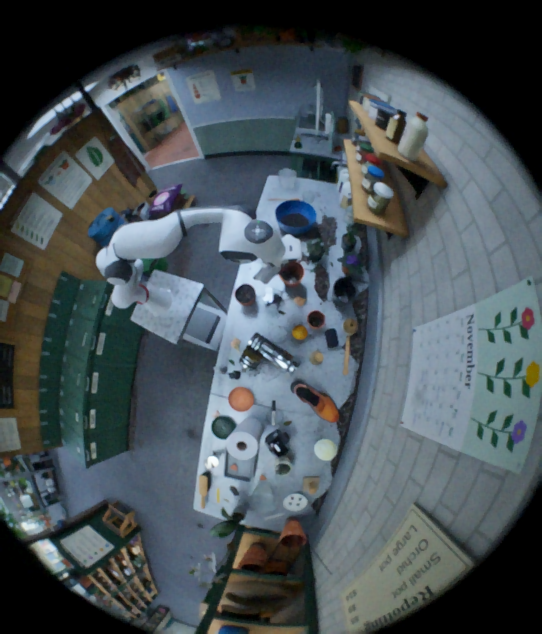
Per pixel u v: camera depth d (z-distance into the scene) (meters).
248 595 0.366
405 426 0.442
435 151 0.228
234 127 1.839
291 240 0.544
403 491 0.321
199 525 1.594
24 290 0.757
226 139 2.102
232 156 2.477
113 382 1.626
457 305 0.310
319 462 0.837
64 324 1.307
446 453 0.241
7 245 0.413
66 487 1.840
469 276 0.258
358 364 0.897
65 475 1.887
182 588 1.234
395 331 0.645
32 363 0.932
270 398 0.921
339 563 0.346
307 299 0.974
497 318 0.173
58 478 1.894
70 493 1.809
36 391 0.961
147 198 1.988
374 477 0.497
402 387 0.525
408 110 0.211
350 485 0.637
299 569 0.572
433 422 0.326
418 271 0.499
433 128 0.162
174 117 2.931
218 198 2.278
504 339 0.151
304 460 0.848
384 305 0.772
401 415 0.486
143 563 1.280
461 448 0.201
